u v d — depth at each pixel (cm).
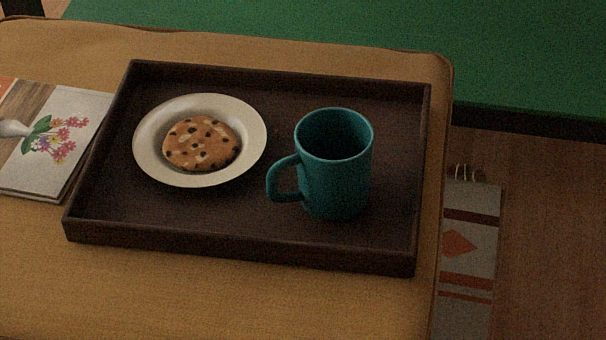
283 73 107.9
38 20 123.4
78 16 154.7
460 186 157.4
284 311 89.6
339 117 94.5
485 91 139.8
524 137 165.8
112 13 155.1
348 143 96.8
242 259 93.2
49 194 98.4
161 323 88.9
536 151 163.3
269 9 155.0
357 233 94.7
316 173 90.4
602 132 137.6
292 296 91.0
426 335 88.6
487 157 162.5
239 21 152.9
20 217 98.3
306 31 150.7
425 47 147.3
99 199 98.6
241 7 155.5
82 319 89.3
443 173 103.1
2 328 89.4
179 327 88.8
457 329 137.5
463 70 143.3
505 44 147.4
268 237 94.6
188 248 93.1
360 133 94.5
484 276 144.2
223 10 155.1
